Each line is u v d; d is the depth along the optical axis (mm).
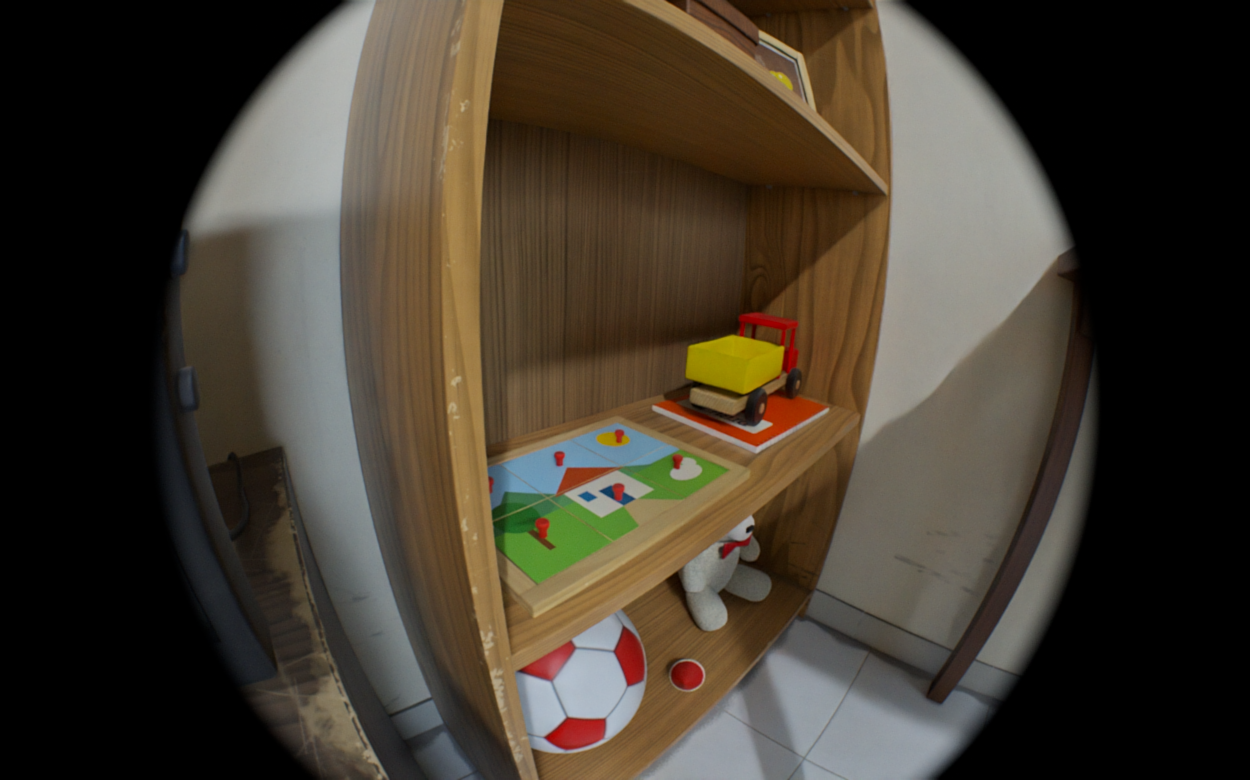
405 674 470
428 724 503
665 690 563
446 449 166
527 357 493
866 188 531
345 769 84
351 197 258
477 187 141
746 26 293
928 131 469
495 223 418
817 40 527
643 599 752
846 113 544
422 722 494
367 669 425
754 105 302
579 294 522
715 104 315
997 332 472
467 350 157
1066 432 353
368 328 244
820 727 537
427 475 195
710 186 641
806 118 308
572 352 539
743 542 702
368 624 420
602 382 588
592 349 560
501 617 203
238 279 253
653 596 760
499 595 198
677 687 561
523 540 315
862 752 469
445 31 121
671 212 595
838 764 459
